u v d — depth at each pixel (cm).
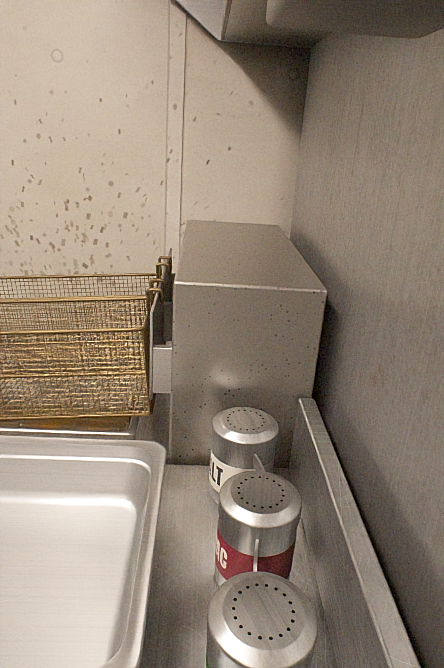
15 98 86.9
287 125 90.0
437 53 36.9
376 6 25.4
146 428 68.3
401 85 43.5
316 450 49.0
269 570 42.0
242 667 29.6
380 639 30.9
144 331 63.4
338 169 62.8
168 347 60.3
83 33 83.5
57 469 53.6
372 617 32.3
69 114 88.2
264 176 93.2
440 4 24.7
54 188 92.8
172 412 60.0
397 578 39.5
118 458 53.8
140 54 85.0
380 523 43.5
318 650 40.4
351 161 57.3
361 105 54.6
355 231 54.6
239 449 50.9
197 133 90.0
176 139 90.3
